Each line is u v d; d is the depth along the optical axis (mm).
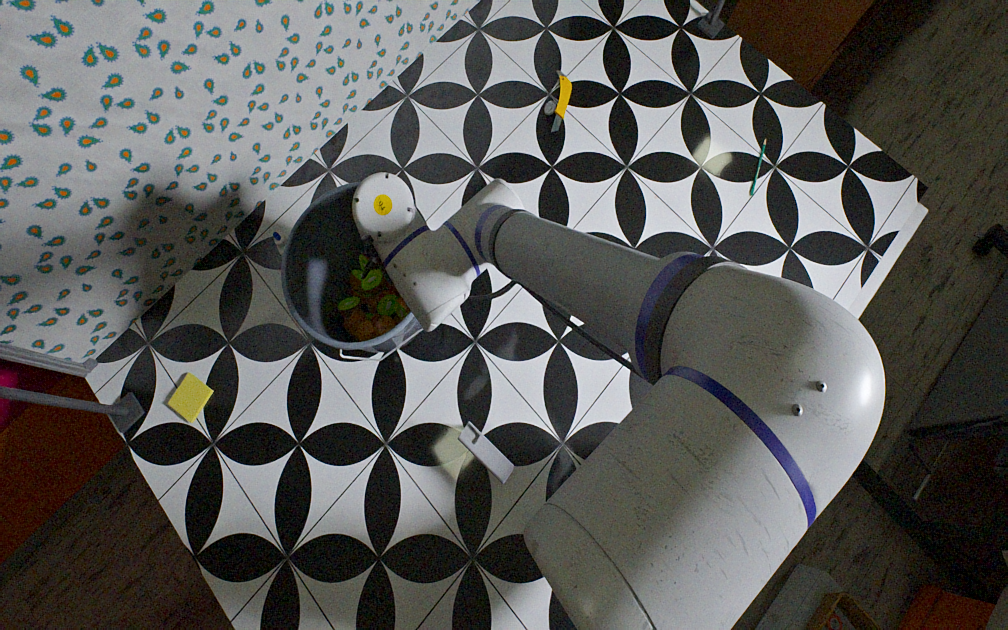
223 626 1772
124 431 1120
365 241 750
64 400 963
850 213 1257
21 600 1805
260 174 1226
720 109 1353
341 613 1013
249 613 1015
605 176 1297
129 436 1122
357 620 1009
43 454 1570
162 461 1105
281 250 1144
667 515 263
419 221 790
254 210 1284
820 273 1211
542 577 1027
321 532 1058
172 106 943
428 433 1115
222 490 1085
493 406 1130
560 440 1107
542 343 1171
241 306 1208
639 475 280
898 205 1262
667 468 276
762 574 268
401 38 1317
